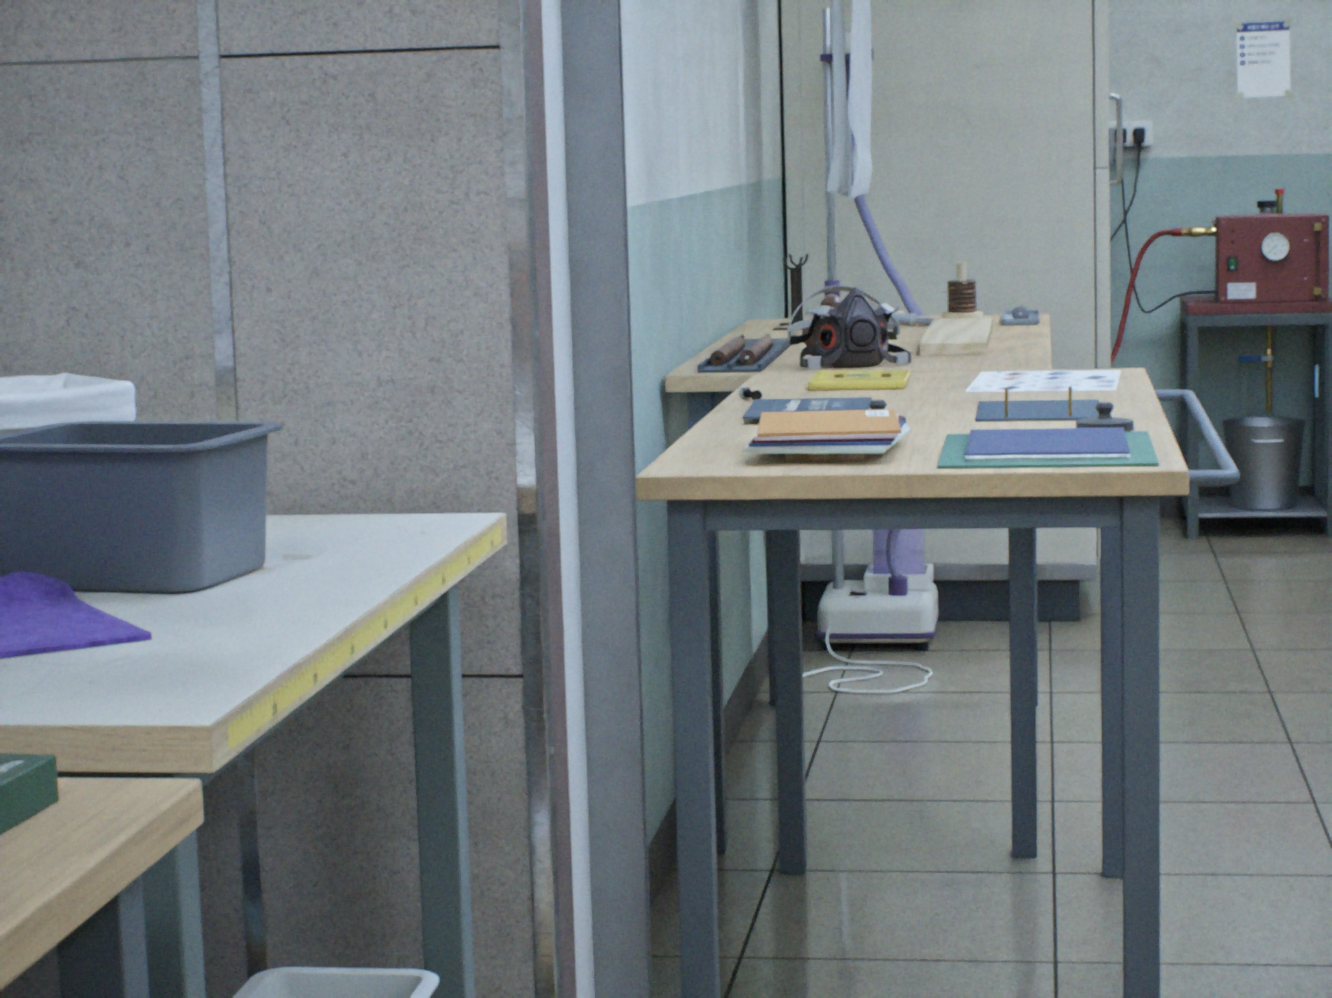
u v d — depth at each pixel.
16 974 1.266
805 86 6.000
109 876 1.393
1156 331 7.593
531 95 2.565
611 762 2.838
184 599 2.050
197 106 2.569
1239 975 3.536
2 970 1.249
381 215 2.558
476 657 2.608
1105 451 2.870
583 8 2.728
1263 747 4.819
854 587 5.946
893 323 4.217
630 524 2.798
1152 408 3.402
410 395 2.580
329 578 2.130
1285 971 3.547
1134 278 7.389
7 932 1.256
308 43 2.545
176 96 2.570
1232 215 7.197
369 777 2.641
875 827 4.347
